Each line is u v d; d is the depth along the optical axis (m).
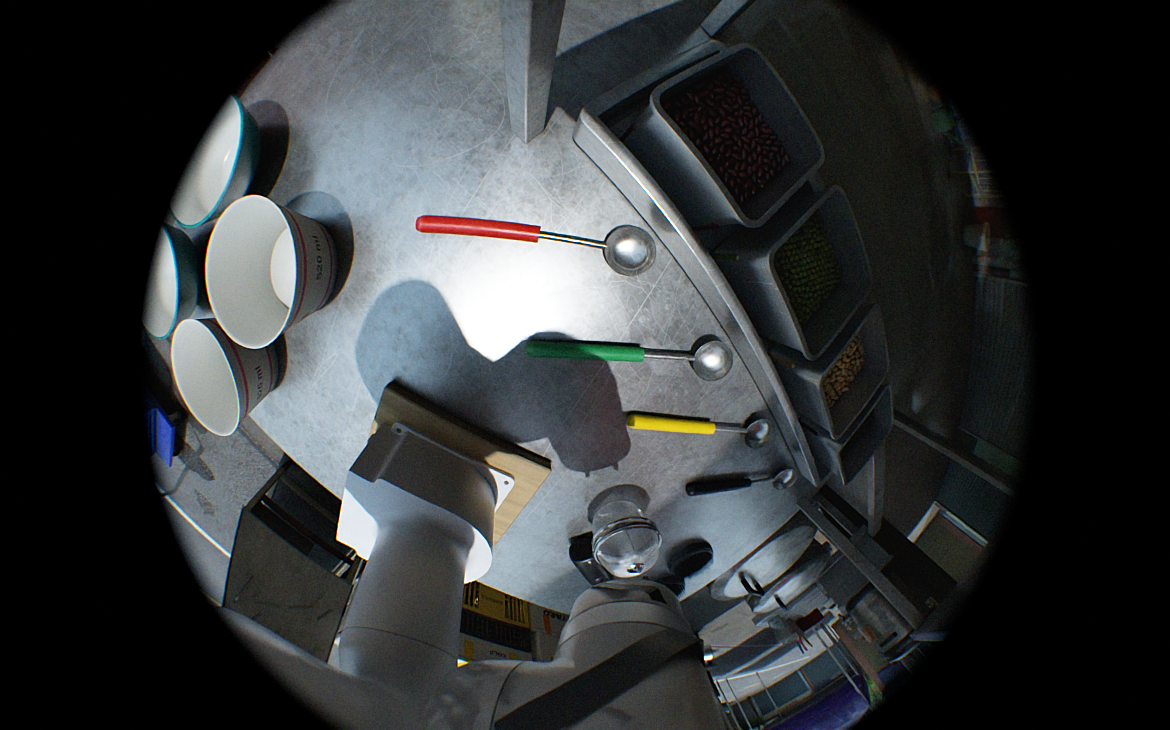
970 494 3.090
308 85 0.131
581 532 0.348
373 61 0.142
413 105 0.171
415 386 0.253
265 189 0.156
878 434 0.317
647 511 0.356
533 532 0.335
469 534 0.209
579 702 0.061
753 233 0.222
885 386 0.267
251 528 0.634
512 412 0.279
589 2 0.157
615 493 0.335
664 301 0.271
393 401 0.239
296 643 0.476
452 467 0.244
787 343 0.240
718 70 0.161
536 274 0.244
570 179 0.222
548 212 0.229
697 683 0.069
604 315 0.266
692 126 0.170
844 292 0.233
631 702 0.060
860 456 0.322
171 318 0.133
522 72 0.106
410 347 0.241
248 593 0.456
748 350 0.267
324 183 0.175
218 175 0.123
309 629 0.560
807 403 0.284
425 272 0.224
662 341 0.284
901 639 0.421
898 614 0.490
